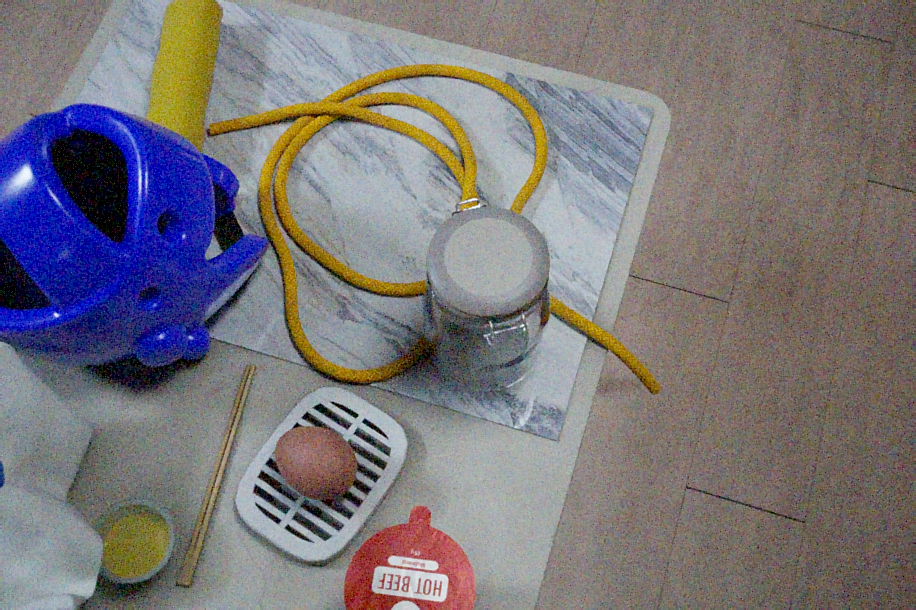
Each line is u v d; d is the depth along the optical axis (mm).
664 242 1910
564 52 2086
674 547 1683
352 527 957
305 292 1068
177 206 909
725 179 1963
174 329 968
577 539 1689
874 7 2127
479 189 1116
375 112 1142
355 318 1056
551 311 1057
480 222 890
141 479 991
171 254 908
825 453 1745
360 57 1188
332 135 1145
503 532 968
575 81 1175
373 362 1036
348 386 1028
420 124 1151
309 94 1168
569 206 1107
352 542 963
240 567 957
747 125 2012
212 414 1017
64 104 1167
